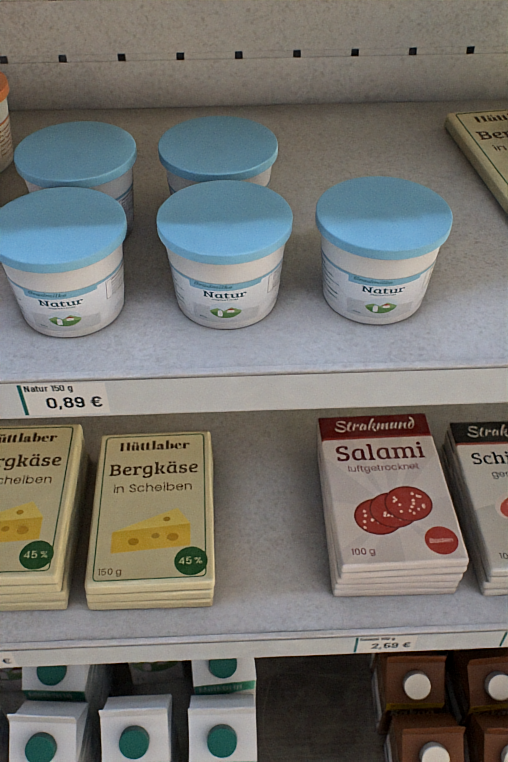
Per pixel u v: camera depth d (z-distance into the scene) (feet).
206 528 2.567
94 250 1.683
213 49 2.580
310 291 1.972
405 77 2.675
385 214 1.778
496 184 2.253
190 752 2.650
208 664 2.842
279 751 3.256
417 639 2.488
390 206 1.802
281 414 3.145
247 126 2.084
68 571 2.527
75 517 2.679
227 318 1.831
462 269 2.035
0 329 1.873
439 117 2.644
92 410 1.809
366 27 2.549
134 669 3.358
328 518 2.664
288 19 2.521
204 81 2.656
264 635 2.454
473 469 2.737
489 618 2.506
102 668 3.145
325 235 1.751
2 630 2.484
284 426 3.099
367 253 1.695
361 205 1.806
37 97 2.672
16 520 2.529
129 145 2.013
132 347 1.825
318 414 3.145
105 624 2.497
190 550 2.507
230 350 1.816
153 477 2.719
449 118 2.539
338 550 2.467
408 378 1.776
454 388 1.806
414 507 2.573
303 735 3.302
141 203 2.269
